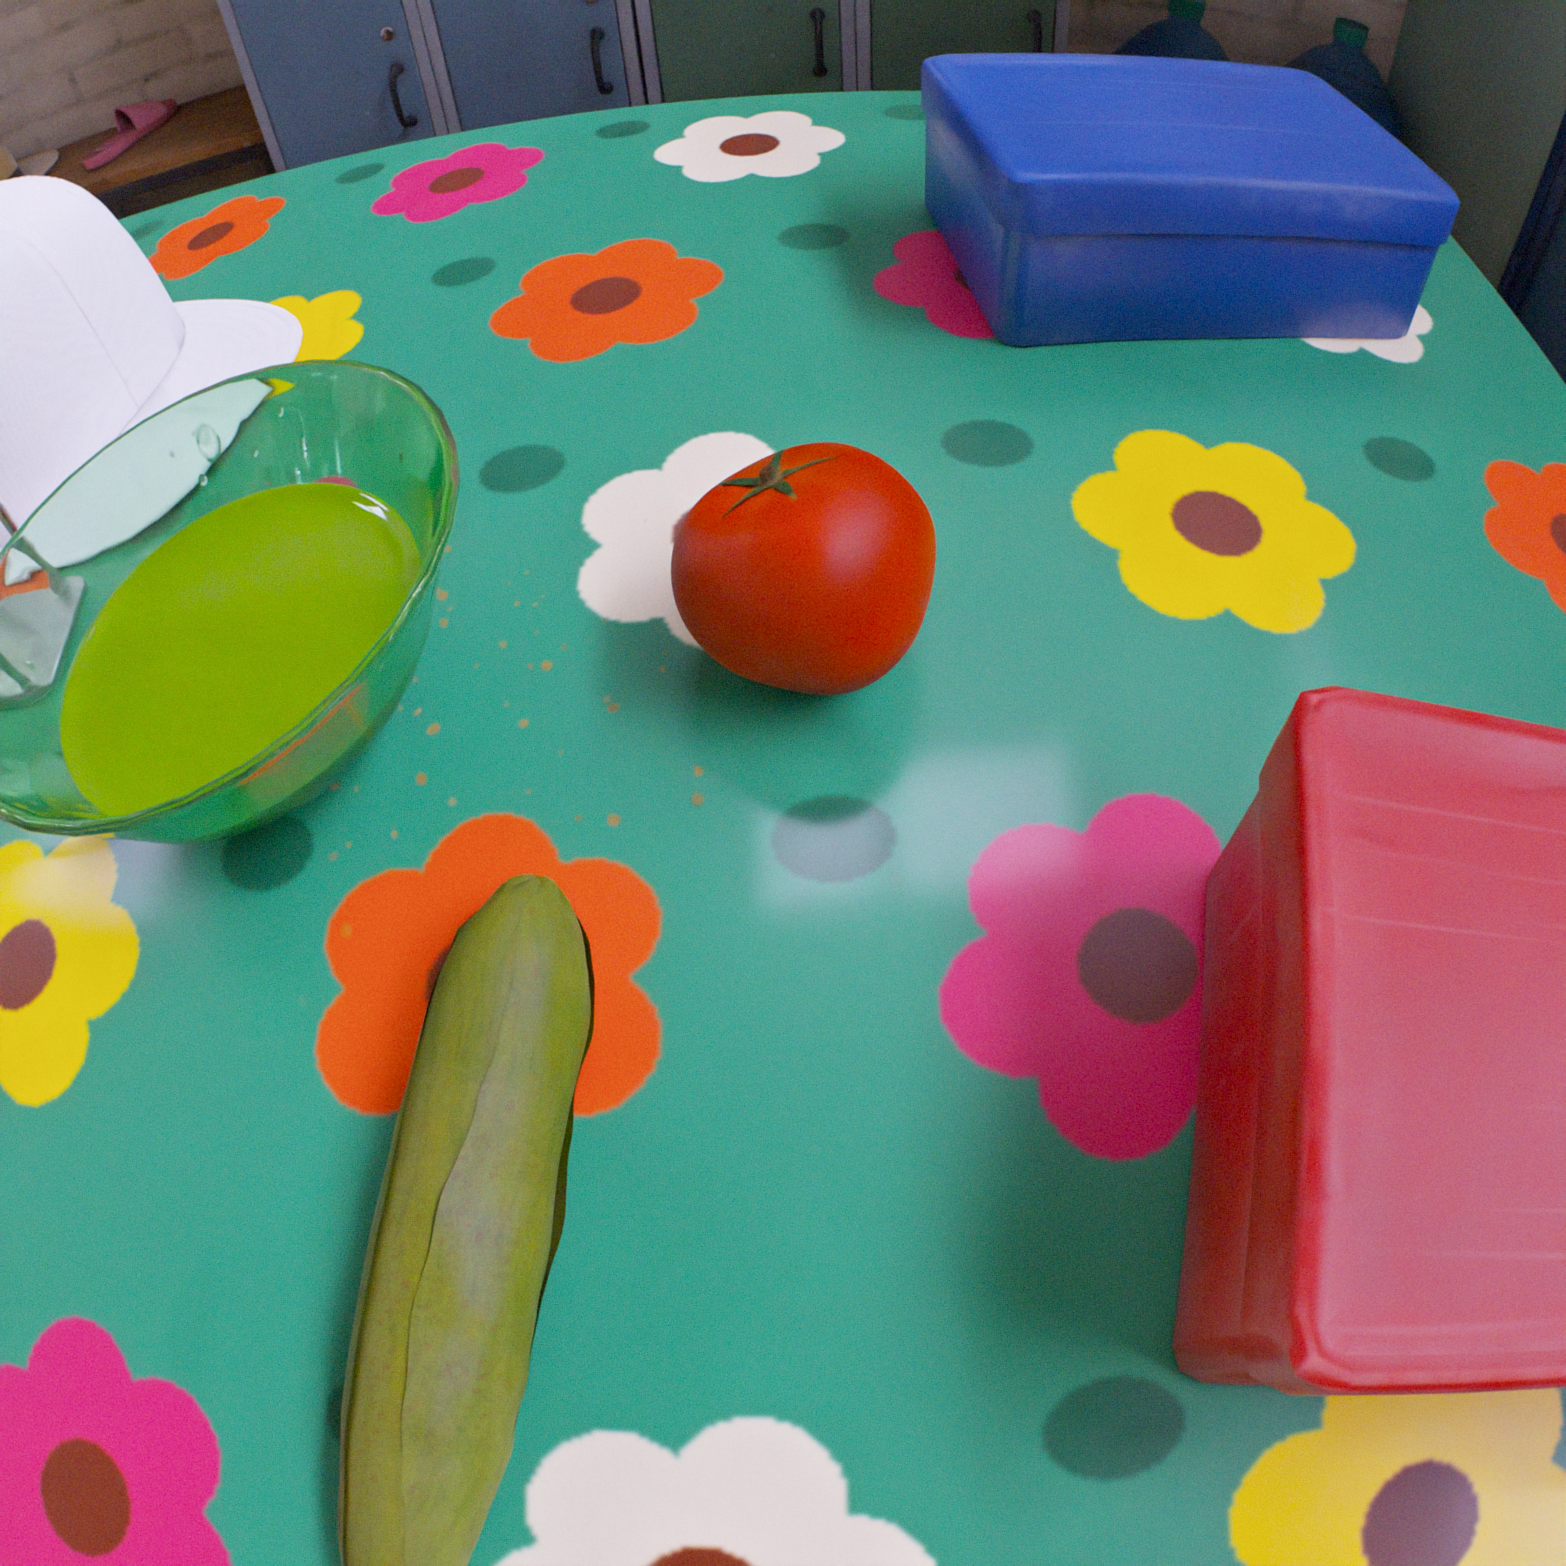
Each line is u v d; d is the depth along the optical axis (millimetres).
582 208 421
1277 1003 164
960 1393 182
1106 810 250
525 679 278
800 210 408
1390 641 276
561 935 201
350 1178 208
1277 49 1506
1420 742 177
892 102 474
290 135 1252
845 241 392
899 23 1191
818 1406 182
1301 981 155
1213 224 306
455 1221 170
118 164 1340
